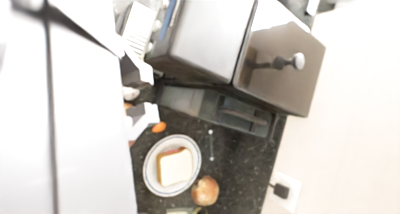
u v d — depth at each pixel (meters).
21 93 0.069
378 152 0.451
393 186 0.419
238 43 0.340
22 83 0.070
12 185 0.061
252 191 0.667
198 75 0.340
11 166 0.062
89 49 0.097
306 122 0.600
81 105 0.086
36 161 0.068
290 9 0.745
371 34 0.524
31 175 0.066
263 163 0.663
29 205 0.064
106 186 0.087
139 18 0.528
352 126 0.503
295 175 0.584
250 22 0.349
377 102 0.476
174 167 0.638
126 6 0.554
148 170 0.622
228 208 0.728
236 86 0.348
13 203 0.060
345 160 0.496
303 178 0.564
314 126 0.578
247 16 0.345
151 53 0.342
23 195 0.063
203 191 0.702
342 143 0.511
